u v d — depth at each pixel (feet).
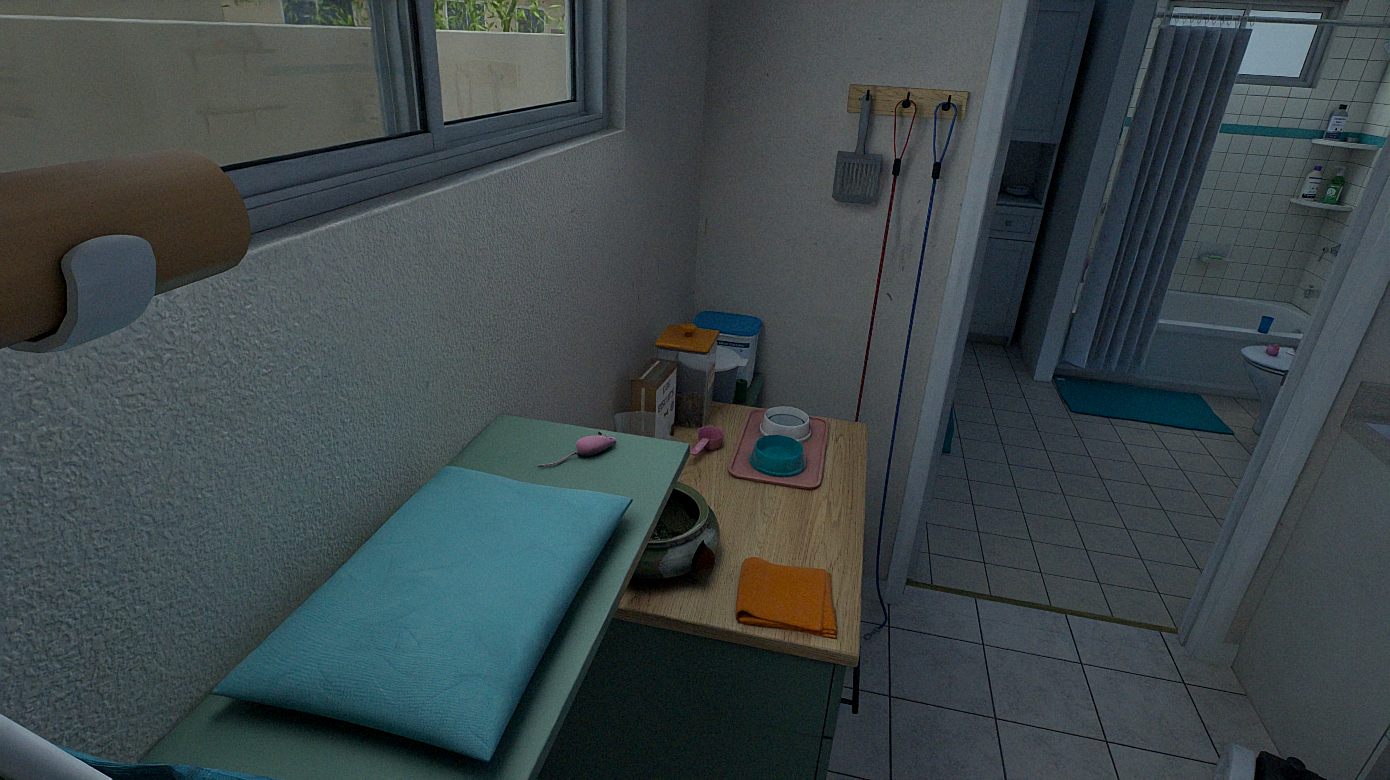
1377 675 5.880
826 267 7.145
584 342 4.517
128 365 1.631
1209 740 7.013
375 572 2.198
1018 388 14.142
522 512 2.529
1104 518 10.301
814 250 7.104
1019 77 6.515
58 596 1.550
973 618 8.358
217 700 1.963
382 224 2.435
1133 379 14.539
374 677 1.879
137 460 1.684
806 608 4.010
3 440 1.404
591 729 4.485
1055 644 8.054
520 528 2.446
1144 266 13.217
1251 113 14.409
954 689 7.417
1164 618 8.515
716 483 5.157
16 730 0.472
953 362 7.410
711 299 7.536
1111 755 6.816
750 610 3.936
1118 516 10.363
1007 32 6.002
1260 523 7.185
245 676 1.900
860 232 6.941
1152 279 13.335
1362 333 6.315
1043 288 14.697
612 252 4.803
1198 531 10.130
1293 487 6.965
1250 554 7.325
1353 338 6.345
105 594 1.653
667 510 4.719
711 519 4.374
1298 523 7.103
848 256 7.056
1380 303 6.235
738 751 4.283
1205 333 13.890
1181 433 12.774
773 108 6.670
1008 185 15.685
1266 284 15.553
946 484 10.896
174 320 1.727
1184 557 9.583
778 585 4.172
